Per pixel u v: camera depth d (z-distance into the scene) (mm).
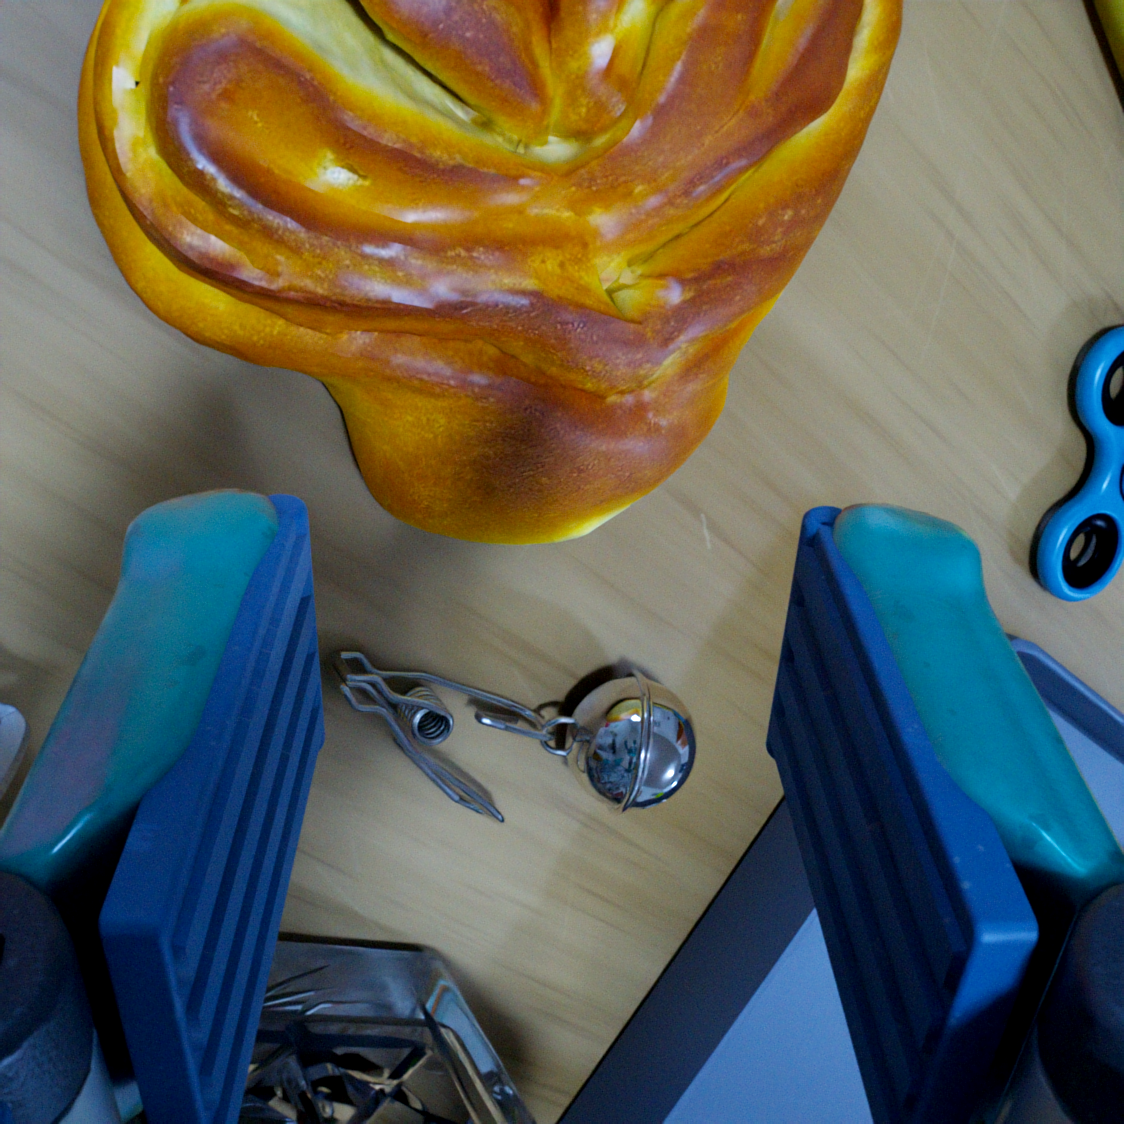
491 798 307
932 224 306
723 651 321
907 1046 76
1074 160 318
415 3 197
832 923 92
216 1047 74
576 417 235
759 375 300
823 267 297
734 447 303
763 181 238
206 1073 73
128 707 78
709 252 234
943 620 89
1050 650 371
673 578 308
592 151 218
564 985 335
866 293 305
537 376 231
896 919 78
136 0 198
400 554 277
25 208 225
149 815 71
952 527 100
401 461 240
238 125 200
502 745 303
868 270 303
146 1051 70
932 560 95
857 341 308
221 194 202
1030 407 338
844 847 90
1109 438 340
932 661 85
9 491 239
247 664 84
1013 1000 70
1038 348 332
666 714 287
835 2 224
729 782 336
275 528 97
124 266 225
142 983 67
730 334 245
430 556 280
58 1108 62
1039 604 363
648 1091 327
